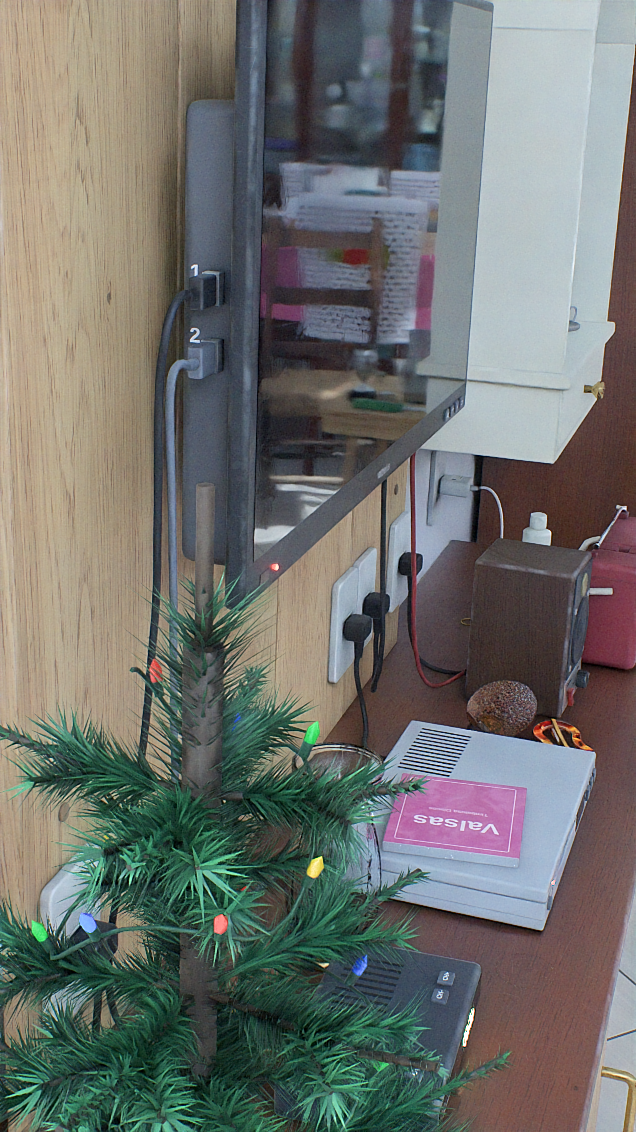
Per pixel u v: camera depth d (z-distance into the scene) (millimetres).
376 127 1149
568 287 1746
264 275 943
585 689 1807
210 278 934
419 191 1312
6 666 895
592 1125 1266
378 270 1213
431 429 1499
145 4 944
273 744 560
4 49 785
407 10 1191
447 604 2083
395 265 1265
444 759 1500
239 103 891
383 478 1328
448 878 1291
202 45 1042
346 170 1087
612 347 2364
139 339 1005
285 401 1020
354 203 1118
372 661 1808
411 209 1293
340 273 1107
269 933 510
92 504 968
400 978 1141
